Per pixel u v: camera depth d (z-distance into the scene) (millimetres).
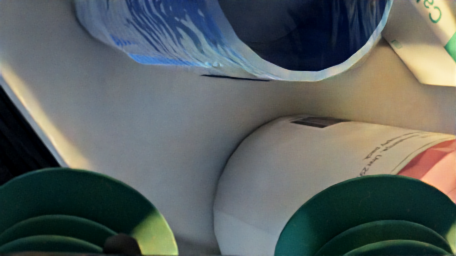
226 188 397
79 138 363
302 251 113
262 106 423
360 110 464
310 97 442
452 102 510
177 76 392
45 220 100
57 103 355
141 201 109
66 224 100
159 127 388
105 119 370
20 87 344
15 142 730
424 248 103
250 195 376
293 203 344
